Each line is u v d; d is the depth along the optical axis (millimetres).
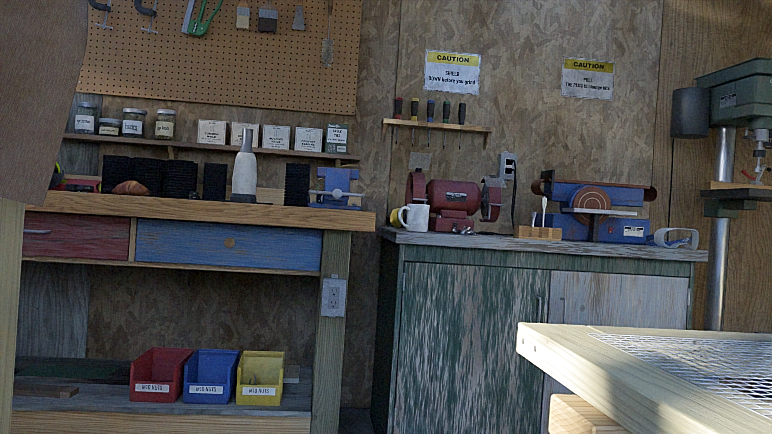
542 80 2716
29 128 704
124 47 2485
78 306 2494
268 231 1971
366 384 2637
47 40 706
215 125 2451
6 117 701
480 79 2683
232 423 1939
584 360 570
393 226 2448
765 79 2360
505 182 2697
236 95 2539
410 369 2051
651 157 2781
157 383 1937
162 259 1933
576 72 2732
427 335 2057
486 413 2084
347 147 2617
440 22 2660
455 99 2671
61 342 2488
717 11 2811
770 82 2363
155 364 2161
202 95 2523
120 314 2514
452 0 2665
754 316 2848
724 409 435
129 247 1921
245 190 1954
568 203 2306
